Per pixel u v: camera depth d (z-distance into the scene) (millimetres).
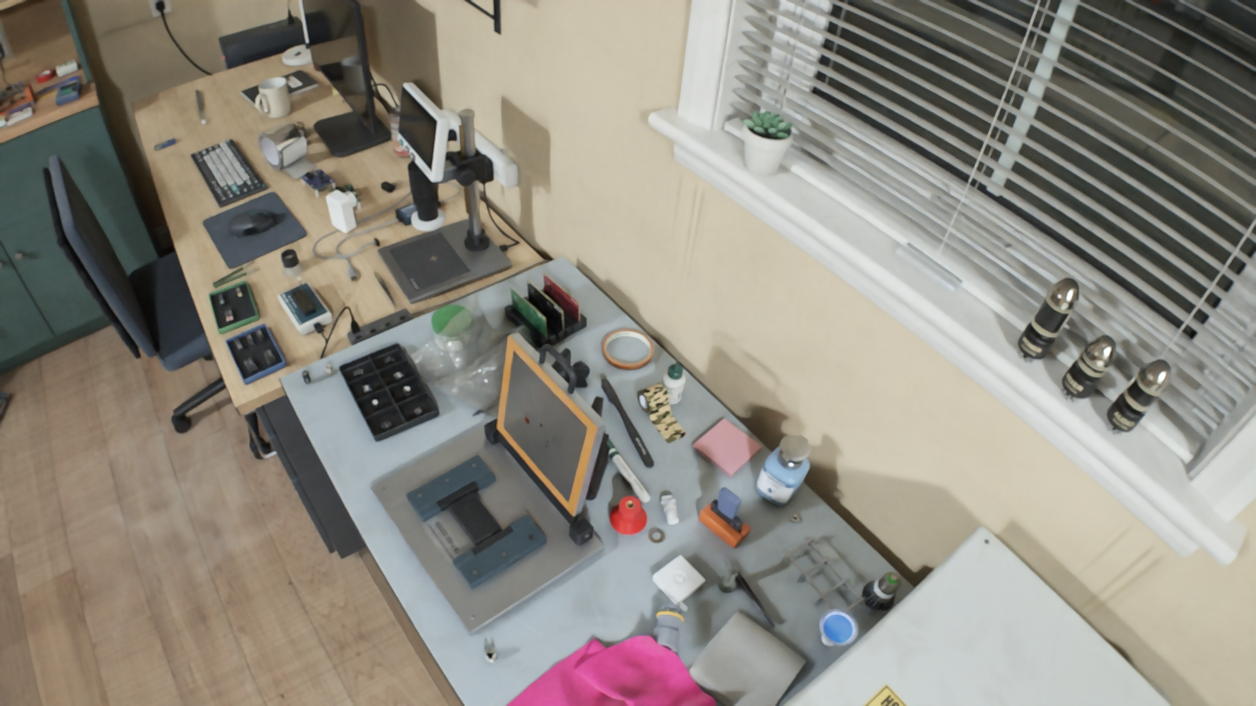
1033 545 754
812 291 911
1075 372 597
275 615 1603
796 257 910
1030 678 600
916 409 839
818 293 904
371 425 1069
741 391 1137
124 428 1955
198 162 1674
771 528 984
